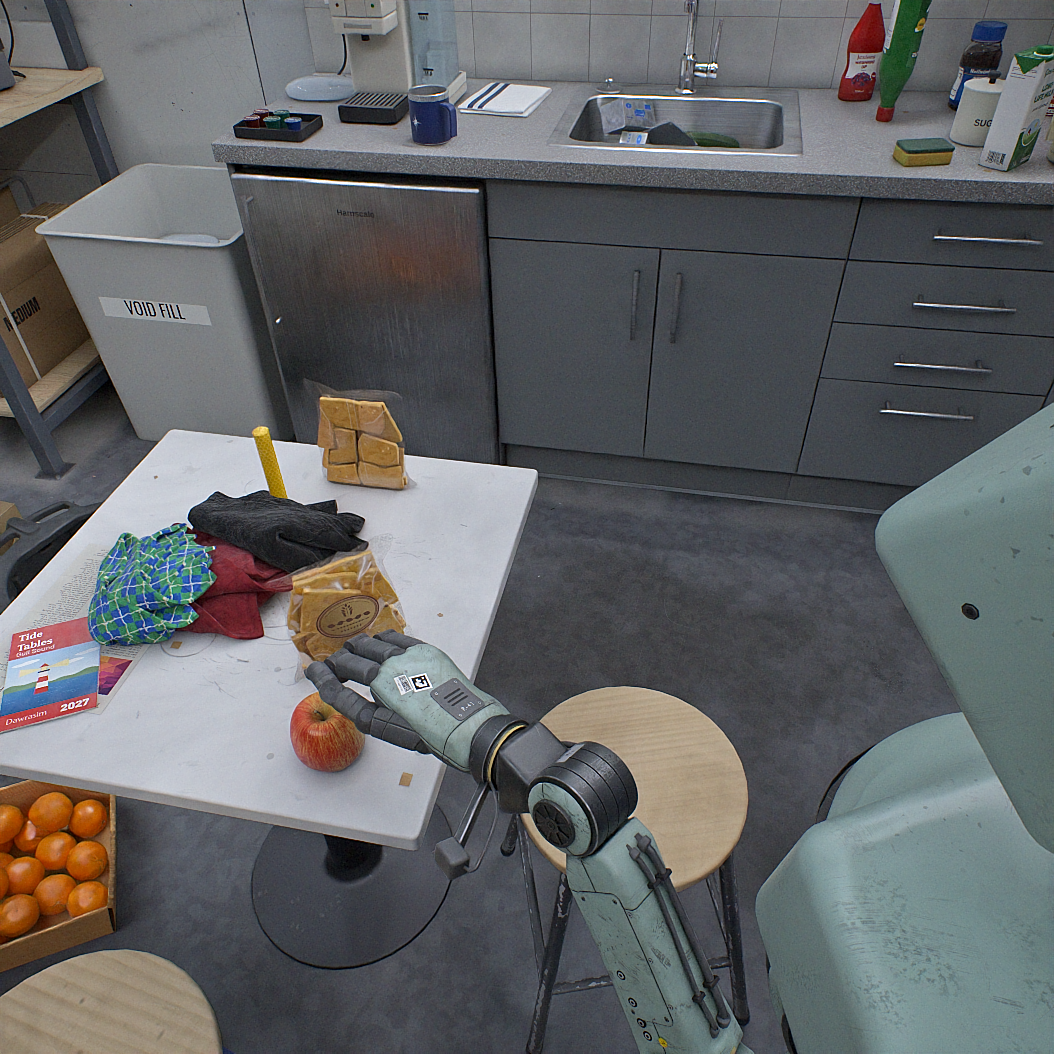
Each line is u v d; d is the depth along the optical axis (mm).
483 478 1243
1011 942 236
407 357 2146
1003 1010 224
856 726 1786
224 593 1028
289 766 886
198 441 1328
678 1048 662
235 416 2471
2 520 2214
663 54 2119
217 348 2312
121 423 2692
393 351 2143
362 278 2024
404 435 2315
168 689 965
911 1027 221
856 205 1729
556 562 2177
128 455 2563
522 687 1880
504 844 1563
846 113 1948
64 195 2741
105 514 1199
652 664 1921
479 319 2032
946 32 1976
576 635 1990
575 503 2352
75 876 1537
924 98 2017
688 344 2007
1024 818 192
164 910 1526
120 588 989
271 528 1043
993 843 258
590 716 1251
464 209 1861
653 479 2372
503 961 1447
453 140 1869
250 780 874
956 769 289
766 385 2036
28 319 2484
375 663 765
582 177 1764
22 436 2648
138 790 873
